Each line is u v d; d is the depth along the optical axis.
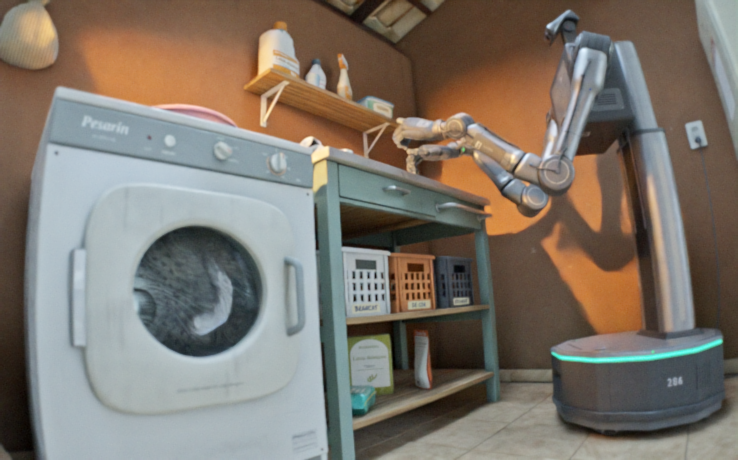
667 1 1.653
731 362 1.402
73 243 0.636
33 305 0.635
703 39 1.431
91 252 0.627
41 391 0.554
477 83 2.379
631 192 1.356
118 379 0.621
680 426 1.017
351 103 1.897
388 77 2.493
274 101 1.690
